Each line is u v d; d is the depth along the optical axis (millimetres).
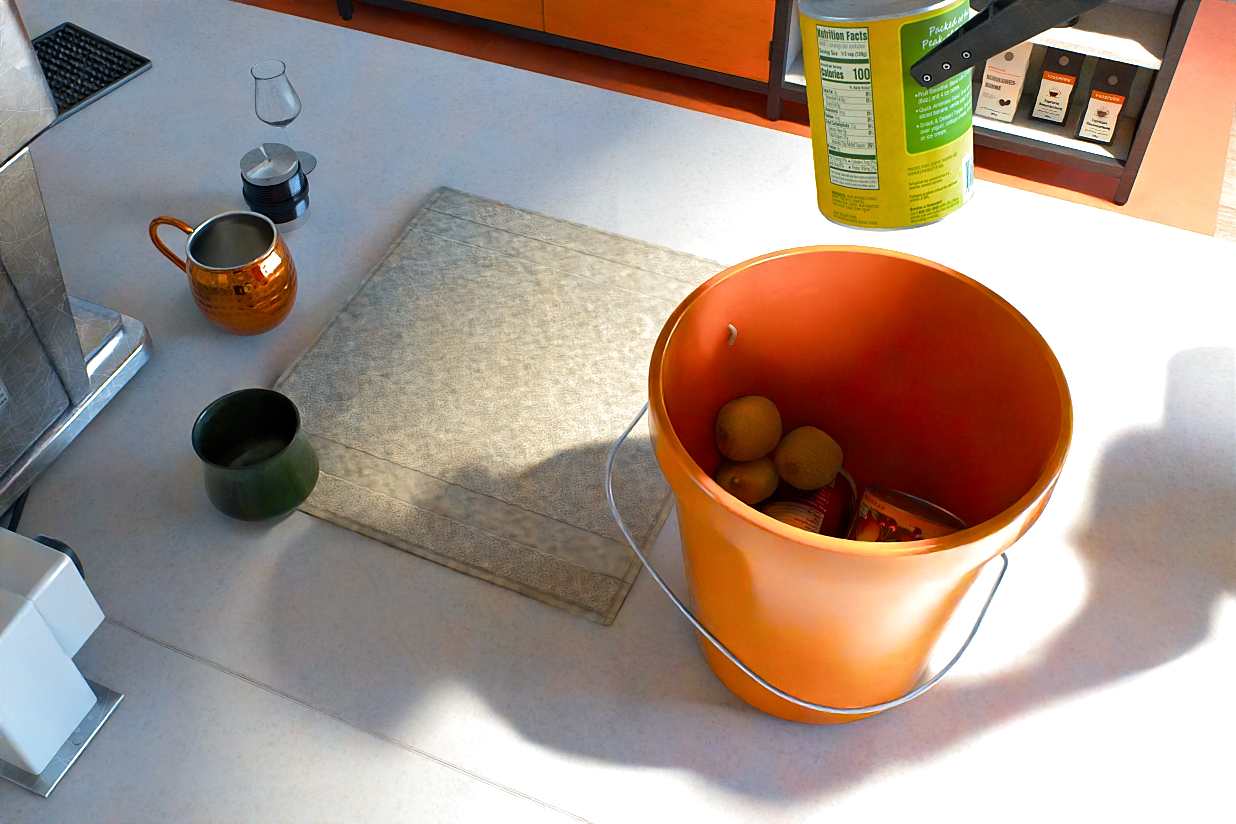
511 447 1087
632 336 1178
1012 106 2731
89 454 1092
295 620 975
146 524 1040
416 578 1001
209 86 1478
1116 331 1182
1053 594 984
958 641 956
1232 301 1209
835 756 893
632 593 989
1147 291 1220
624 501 1046
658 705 922
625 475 1065
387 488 1058
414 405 1122
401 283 1232
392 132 1410
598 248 1264
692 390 858
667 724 912
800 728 908
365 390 1135
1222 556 1006
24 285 990
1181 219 2687
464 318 1197
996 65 2682
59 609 865
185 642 963
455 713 920
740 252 1264
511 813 867
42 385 1042
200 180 1355
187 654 956
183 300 1225
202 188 1345
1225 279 1230
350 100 1454
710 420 900
